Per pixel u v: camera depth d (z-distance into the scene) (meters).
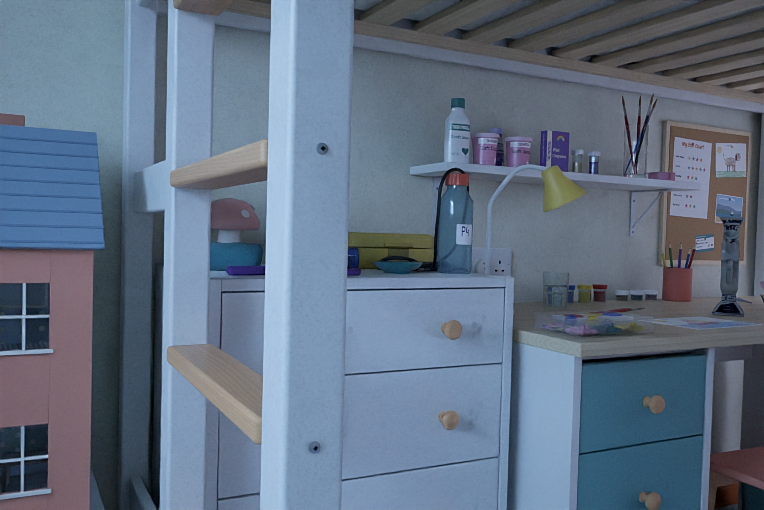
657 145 2.130
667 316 1.614
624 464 1.263
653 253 2.141
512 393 1.343
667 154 2.132
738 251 1.627
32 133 1.156
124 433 1.377
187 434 0.971
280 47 0.558
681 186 1.941
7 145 1.123
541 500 1.266
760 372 2.232
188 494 0.975
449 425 1.196
